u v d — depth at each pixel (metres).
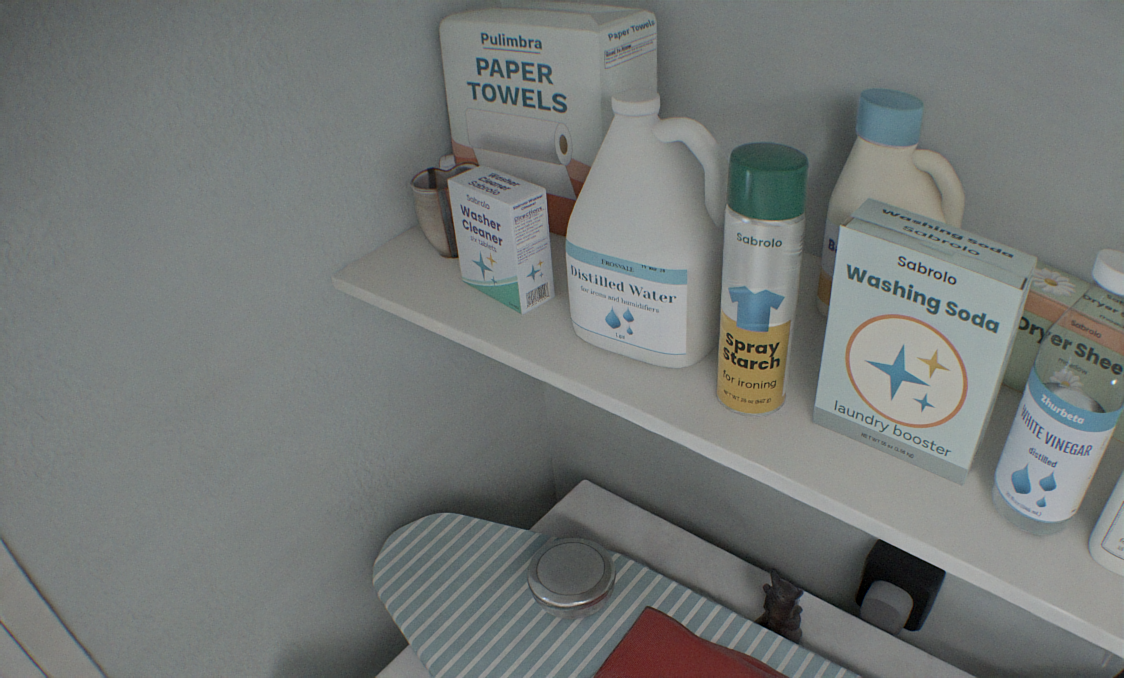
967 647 1.214
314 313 0.965
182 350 0.815
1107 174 0.677
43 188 0.577
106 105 0.595
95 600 0.819
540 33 0.803
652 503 1.486
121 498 0.811
